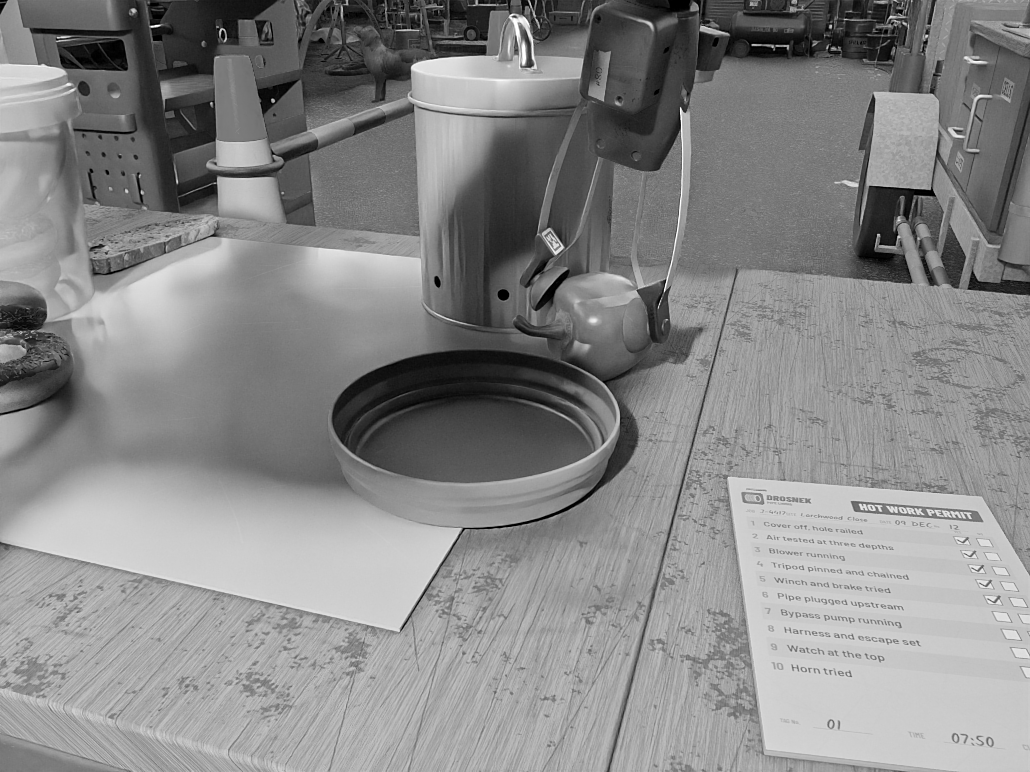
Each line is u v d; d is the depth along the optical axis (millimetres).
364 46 6771
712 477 544
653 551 476
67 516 497
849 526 493
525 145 672
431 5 14103
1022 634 415
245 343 719
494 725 368
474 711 374
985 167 2273
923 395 647
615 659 403
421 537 481
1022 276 2121
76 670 394
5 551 472
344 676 392
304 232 1016
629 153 555
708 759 353
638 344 621
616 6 489
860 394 648
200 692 383
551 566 464
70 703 377
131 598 439
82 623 422
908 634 414
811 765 350
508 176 682
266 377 661
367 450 559
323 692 384
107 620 424
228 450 564
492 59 767
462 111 665
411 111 2049
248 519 495
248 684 388
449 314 755
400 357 695
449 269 736
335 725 367
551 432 580
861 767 350
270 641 412
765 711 372
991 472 551
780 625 419
